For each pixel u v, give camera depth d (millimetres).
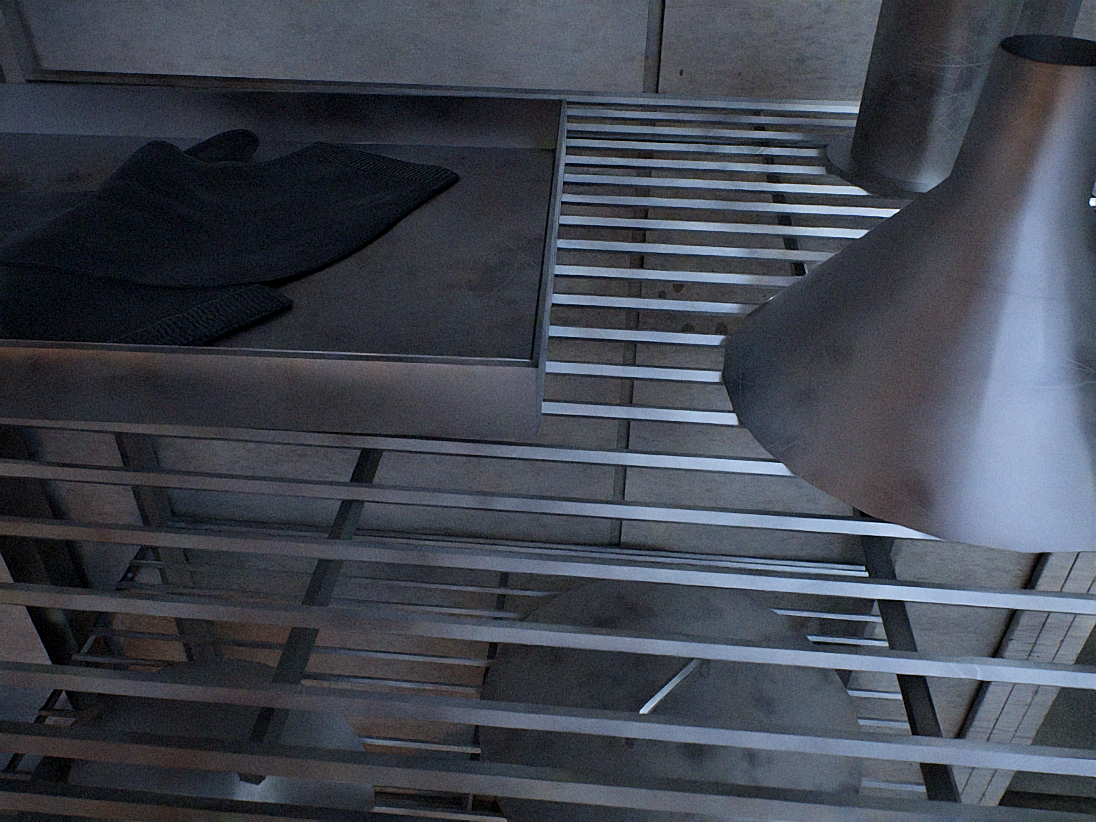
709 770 602
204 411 290
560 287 683
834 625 866
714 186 459
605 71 589
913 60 423
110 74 583
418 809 599
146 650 981
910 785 616
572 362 329
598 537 827
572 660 672
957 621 849
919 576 820
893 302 275
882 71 438
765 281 381
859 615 733
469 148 479
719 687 653
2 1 557
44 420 301
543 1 568
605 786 197
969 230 266
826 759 613
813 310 299
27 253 352
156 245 368
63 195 417
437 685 676
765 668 669
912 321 270
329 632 937
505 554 254
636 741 613
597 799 197
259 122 479
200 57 607
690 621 703
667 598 723
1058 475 256
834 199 625
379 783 200
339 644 947
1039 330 258
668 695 648
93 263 356
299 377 280
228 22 592
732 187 459
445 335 334
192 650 901
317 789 553
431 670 958
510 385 278
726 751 613
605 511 270
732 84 587
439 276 370
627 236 654
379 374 278
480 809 1104
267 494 278
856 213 436
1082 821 192
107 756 204
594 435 760
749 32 568
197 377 282
